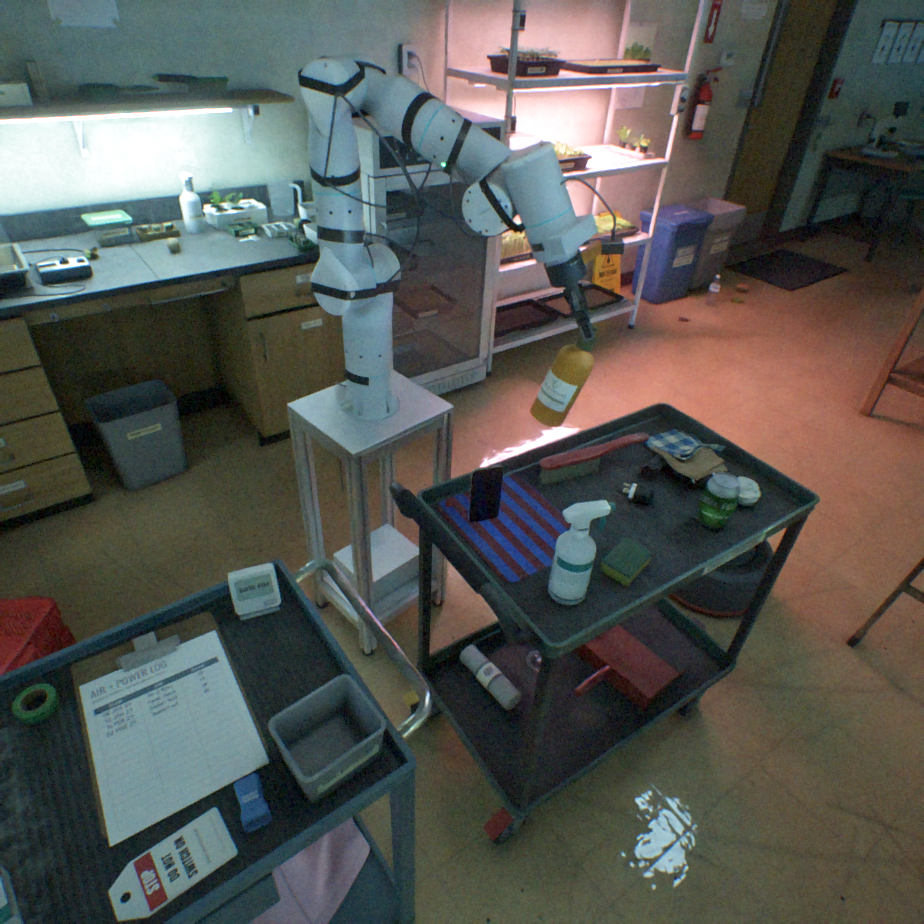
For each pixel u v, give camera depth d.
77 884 0.801
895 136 6.060
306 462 1.824
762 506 1.478
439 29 2.959
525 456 1.545
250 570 1.116
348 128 1.250
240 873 0.799
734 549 1.303
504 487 1.489
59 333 2.610
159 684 1.025
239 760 0.932
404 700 1.926
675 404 3.398
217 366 3.096
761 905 1.529
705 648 1.907
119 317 2.716
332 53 2.738
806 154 5.314
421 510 1.176
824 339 4.144
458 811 1.673
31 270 2.184
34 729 0.960
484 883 1.541
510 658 1.846
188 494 2.642
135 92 2.400
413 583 2.107
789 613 2.266
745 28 4.137
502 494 1.468
